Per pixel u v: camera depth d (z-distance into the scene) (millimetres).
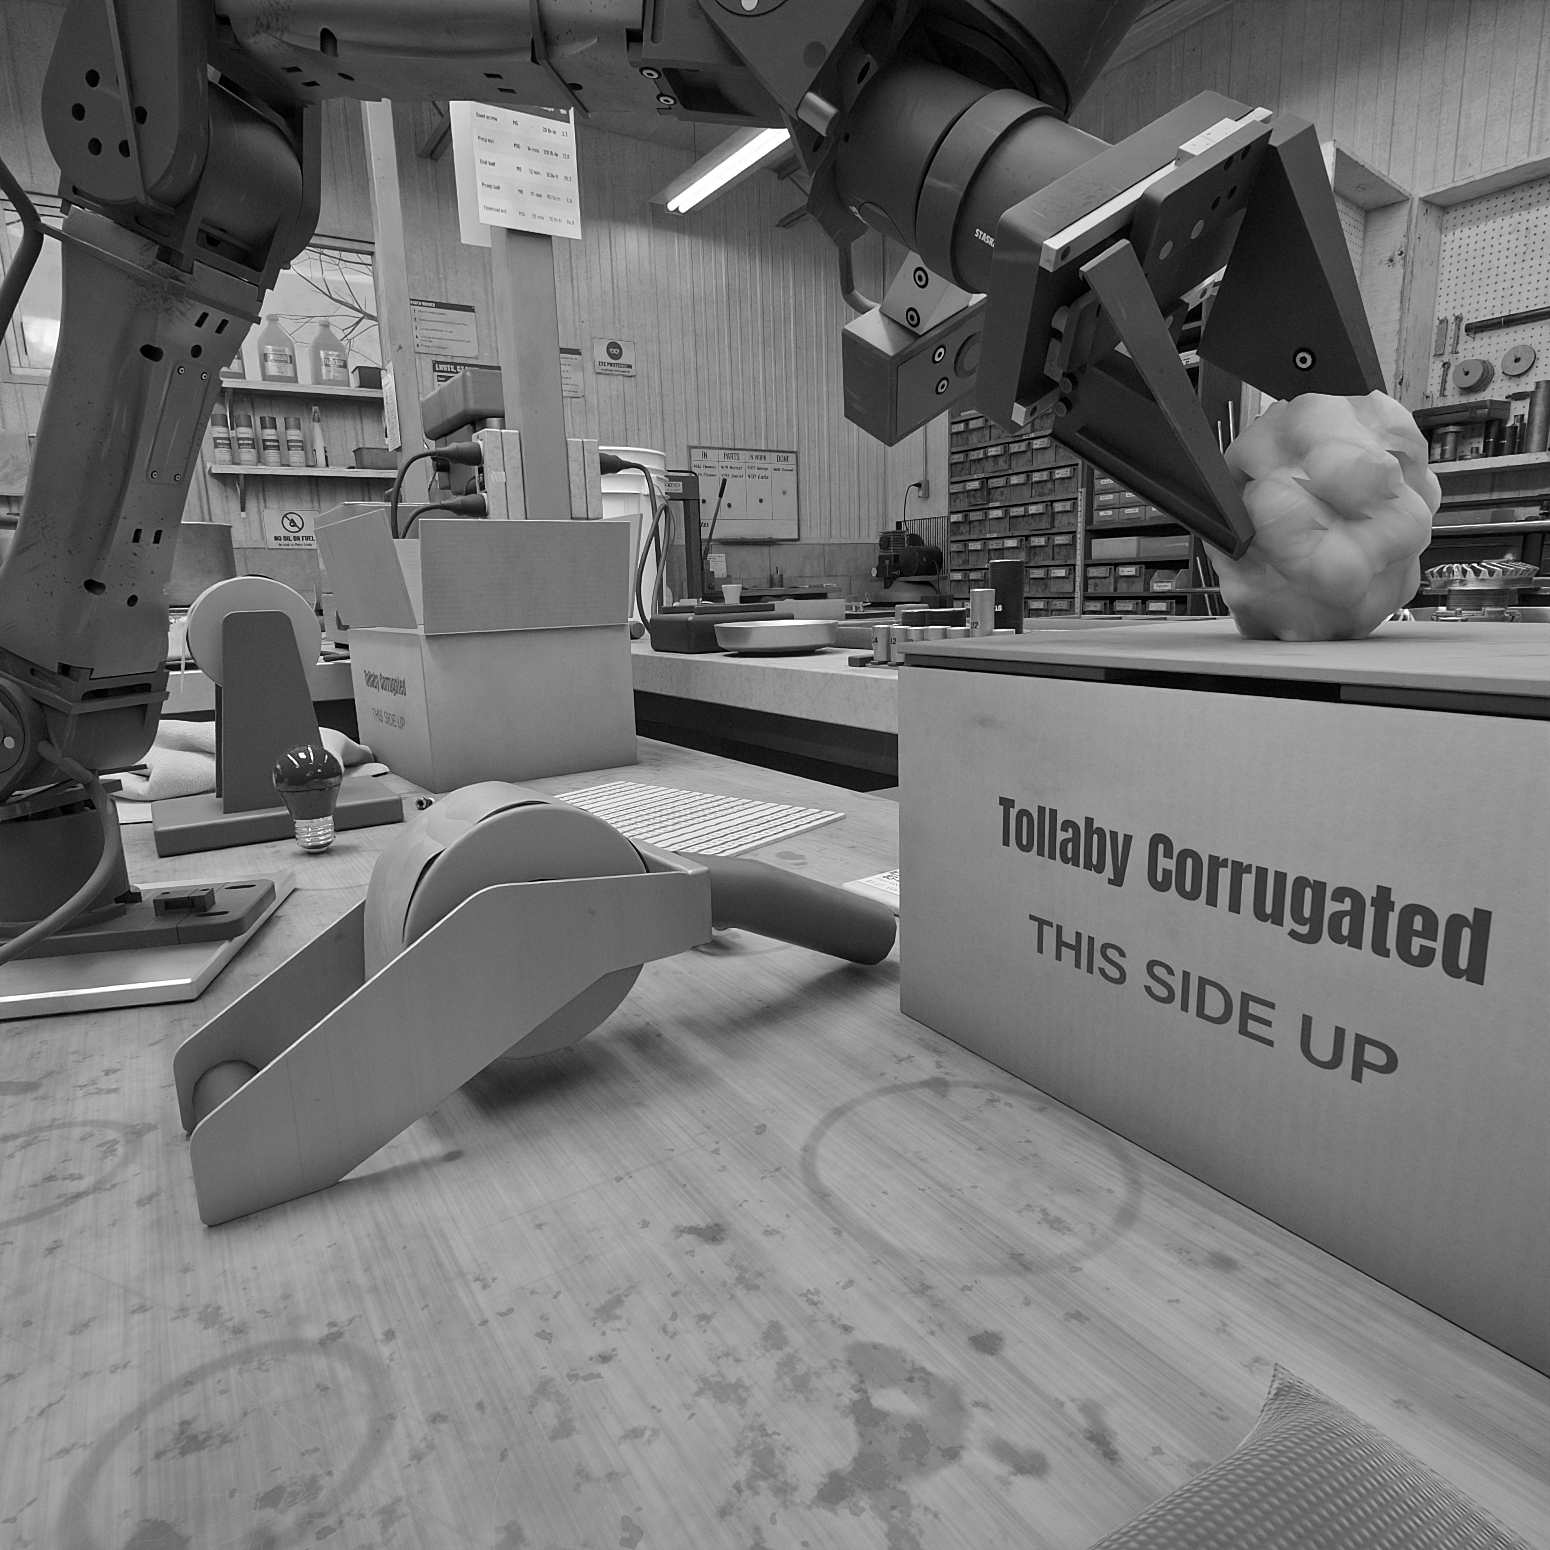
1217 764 267
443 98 408
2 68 3803
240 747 732
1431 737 220
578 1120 334
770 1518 190
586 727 970
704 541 5723
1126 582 4584
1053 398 340
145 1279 263
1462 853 217
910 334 407
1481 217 3454
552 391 1247
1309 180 307
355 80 400
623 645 981
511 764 930
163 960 466
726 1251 266
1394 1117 238
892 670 856
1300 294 322
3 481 3911
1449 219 3534
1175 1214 275
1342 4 3762
